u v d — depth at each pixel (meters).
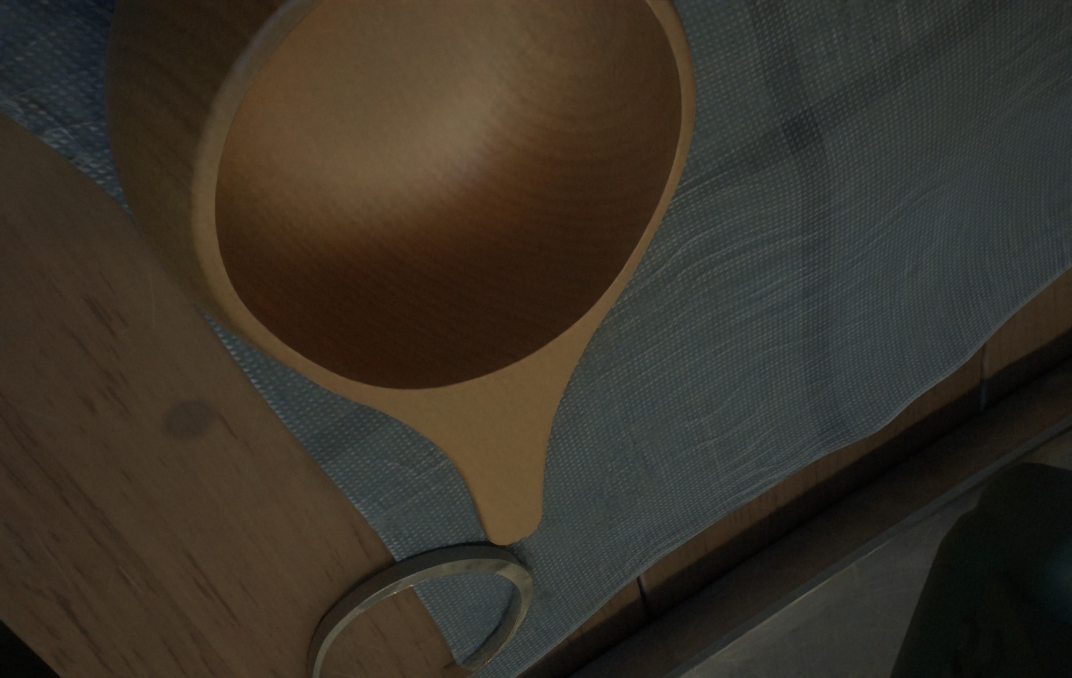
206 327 0.246
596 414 0.325
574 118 0.224
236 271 0.204
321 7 0.207
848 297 0.354
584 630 0.386
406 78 0.223
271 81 0.210
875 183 0.329
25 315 0.225
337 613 0.312
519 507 0.228
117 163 0.174
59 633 0.273
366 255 0.228
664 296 0.311
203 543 0.280
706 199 0.296
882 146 0.322
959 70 0.320
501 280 0.224
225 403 0.260
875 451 0.416
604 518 0.353
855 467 0.415
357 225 0.229
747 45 0.272
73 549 0.262
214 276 0.165
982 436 0.421
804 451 0.389
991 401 0.436
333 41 0.212
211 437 0.263
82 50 0.201
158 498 0.265
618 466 0.343
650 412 0.337
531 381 0.208
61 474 0.249
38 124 0.204
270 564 0.295
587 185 0.221
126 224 0.224
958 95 0.326
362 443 0.285
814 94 0.297
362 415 0.280
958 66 0.319
